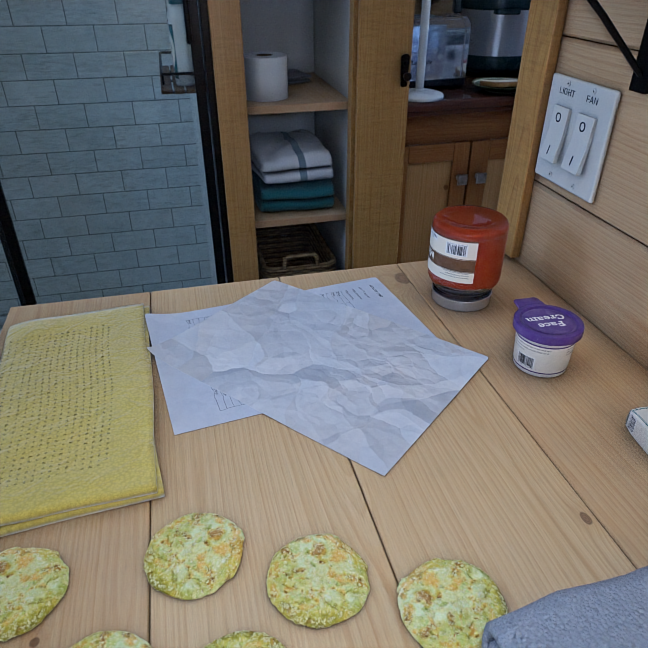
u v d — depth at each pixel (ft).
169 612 1.293
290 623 1.270
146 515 1.513
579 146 2.160
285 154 5.181
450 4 6.943
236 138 4.691
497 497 1.554
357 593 1.306
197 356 2.093
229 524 1.464
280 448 1.710
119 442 1.682
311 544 1.409
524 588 1.336
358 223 5.267
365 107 4.760
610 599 1.044
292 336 2.197
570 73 2.223
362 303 2.402
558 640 0.997
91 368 1.991
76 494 1.523
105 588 1.343
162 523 1.491
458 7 6.300
